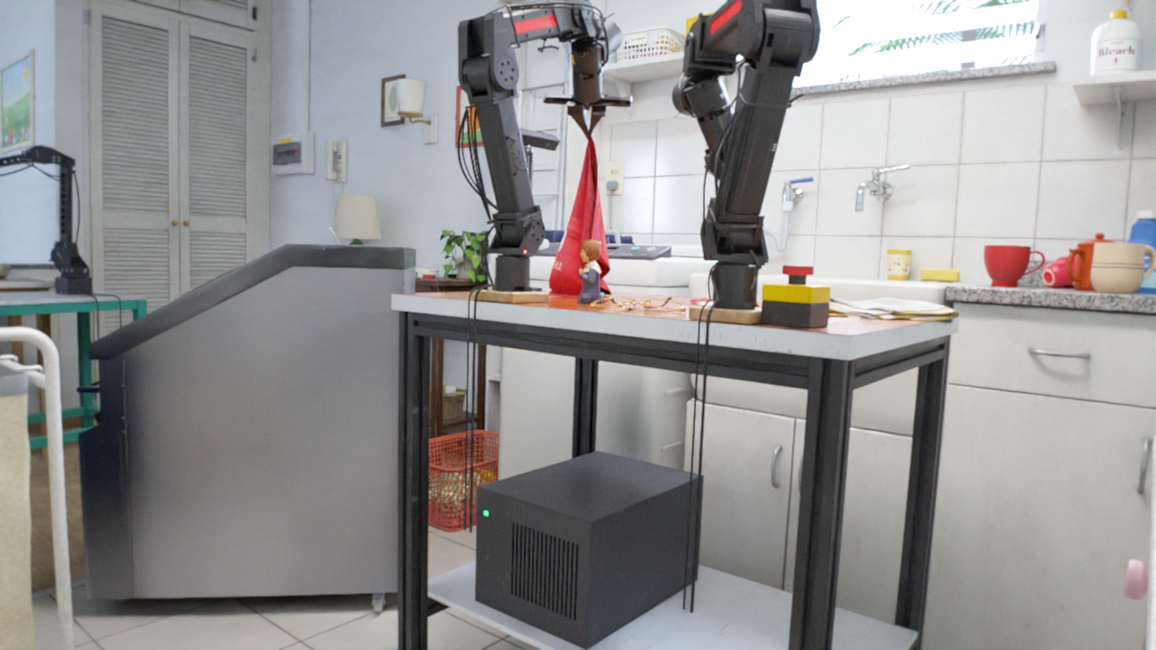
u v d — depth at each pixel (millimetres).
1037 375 1437
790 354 927
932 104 2042
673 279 1933
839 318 1153
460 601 1430
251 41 4060
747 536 1863
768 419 1811
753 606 1451
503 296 1234
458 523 2418
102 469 1697
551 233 2333
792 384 928
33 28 3538
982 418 1503
